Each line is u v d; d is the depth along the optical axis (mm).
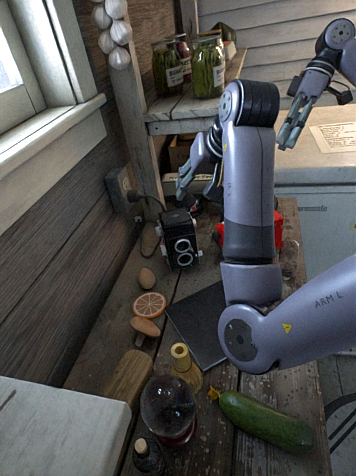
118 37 613
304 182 988
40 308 558
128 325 665
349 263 297
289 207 911
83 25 662
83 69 633
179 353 502
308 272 1230
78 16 656
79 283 677
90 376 584
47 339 579
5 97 552
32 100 617
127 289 752
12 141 501
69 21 583
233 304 409
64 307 627
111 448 185
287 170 979
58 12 552
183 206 799
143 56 991
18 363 510
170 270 781
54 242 590
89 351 629
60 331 617
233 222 402
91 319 732
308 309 316
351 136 1080
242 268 390
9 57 569
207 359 561
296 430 418
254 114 388
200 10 1327
